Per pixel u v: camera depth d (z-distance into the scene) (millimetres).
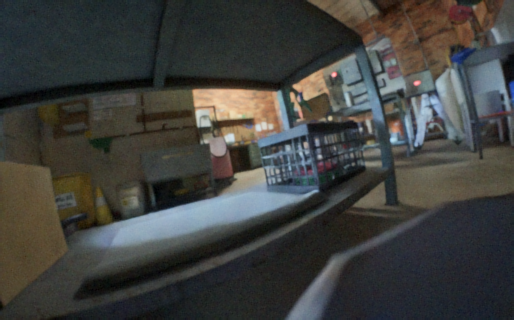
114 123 1969
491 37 808
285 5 450
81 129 1705
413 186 876
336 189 593
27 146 1139
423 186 820
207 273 257
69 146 1630
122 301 182
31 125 1224
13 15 177
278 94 1274
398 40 3205
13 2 154
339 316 78
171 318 341
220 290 448
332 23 562
